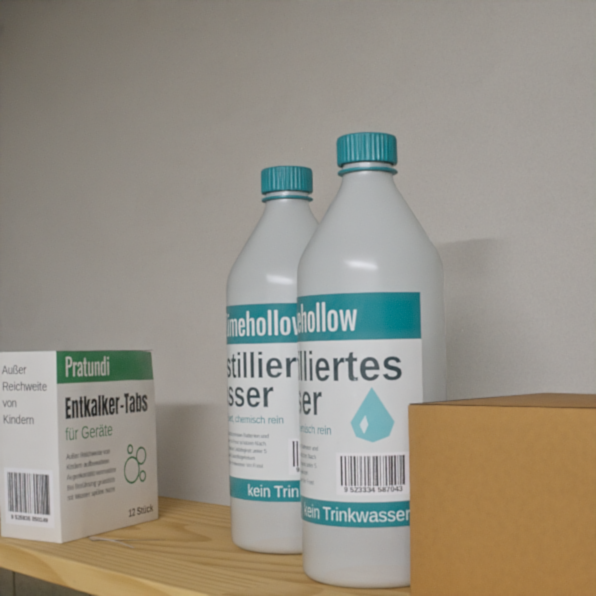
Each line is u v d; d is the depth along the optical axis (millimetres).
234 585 566
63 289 1093
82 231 1071
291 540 647
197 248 941
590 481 447
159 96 987
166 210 974
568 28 681
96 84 1062
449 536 507
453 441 507
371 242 559
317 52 843
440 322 574
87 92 1074
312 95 846
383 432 549
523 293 703
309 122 847
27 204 1150
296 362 653
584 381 668
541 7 696
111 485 749
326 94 835
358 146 583
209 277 929
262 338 657
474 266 731
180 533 736
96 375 739
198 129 945
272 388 653
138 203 1005
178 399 955
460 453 504
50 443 699
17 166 1169
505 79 716
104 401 746
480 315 727
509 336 710
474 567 494
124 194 1021
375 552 546
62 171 1102
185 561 634
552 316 686
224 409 910
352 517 549
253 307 661
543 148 694
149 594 578
